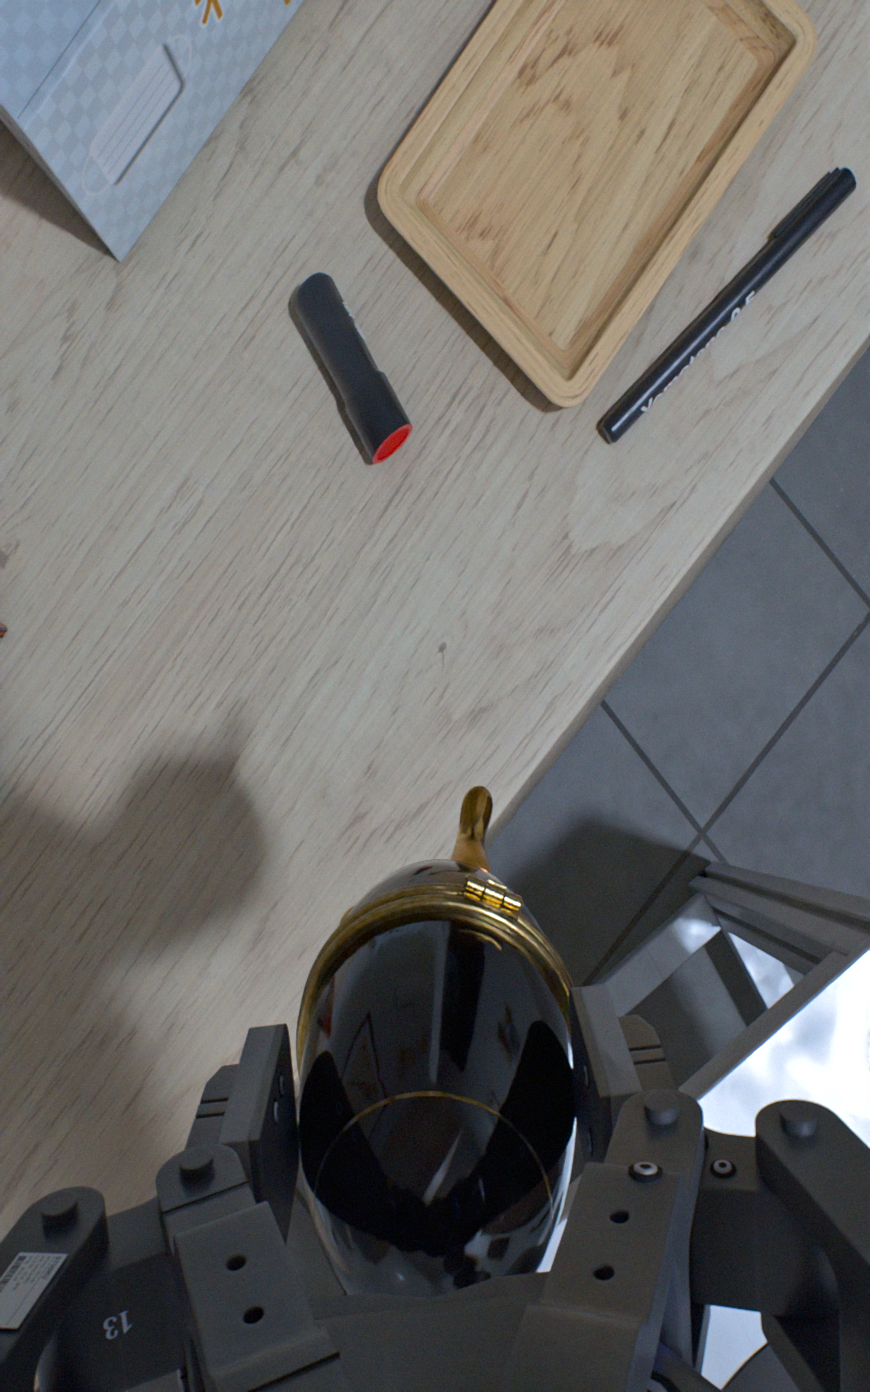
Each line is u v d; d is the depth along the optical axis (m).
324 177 0.515
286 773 0.500
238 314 0.514
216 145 0.520
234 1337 0.121
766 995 1.214
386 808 0.495
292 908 0.496
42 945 0.504
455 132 0.498
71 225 0.523
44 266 0.523
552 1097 0.194
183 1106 0.495
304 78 0.518
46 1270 0.143
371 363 0.491
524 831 1.383
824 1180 0.143
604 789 1.379
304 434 0.508
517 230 0.497
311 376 0.510
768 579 1.378
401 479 0.504
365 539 0.503
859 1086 0.654
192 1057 0.496
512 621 0.496
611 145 0.496
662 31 0.497
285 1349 0.115
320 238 0.513
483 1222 0.179
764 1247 0.152
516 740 0.493
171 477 0.512
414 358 0.506
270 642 0.504
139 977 0.500
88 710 0.509
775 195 0.498
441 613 0.499
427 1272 0.177
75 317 0.520
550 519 0.497
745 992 1.351
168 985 0.499
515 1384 0.107
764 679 1.371
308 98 0.517
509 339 0.481
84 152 0.454
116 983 0.501
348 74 0.517
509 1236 0.181
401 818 0.495
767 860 1.358
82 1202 0.156
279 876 0.497
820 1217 0.139
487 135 0.500
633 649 0.650
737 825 1.363
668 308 0.498
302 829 0.498
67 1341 0.151
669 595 0.496
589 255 0.494
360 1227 0.181
